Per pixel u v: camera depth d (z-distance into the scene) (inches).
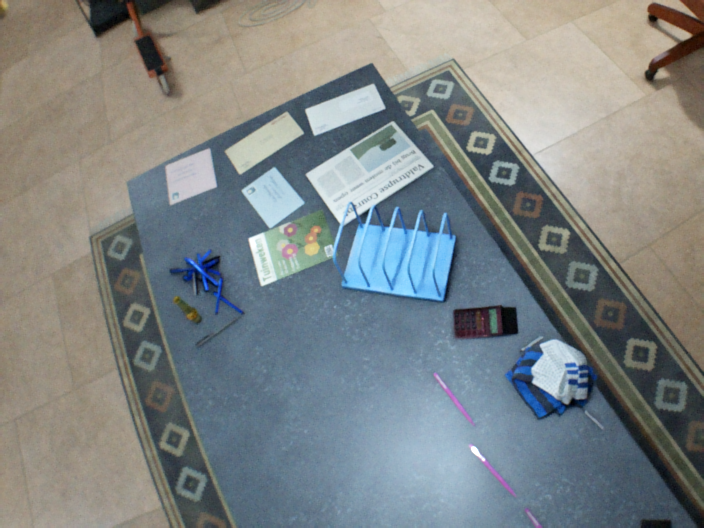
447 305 56.38
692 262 91.04
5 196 103.67
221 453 48.19
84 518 68.42
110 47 127.80
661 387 79.84
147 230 62.19
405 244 59.51
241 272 58.99
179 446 76.14
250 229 61.93
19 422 76.47
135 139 110.51
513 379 50.52
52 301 89.86
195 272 58.07
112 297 90.30
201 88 117.48
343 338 54.74
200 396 51.35
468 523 44.73
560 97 111.52
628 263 91.59
